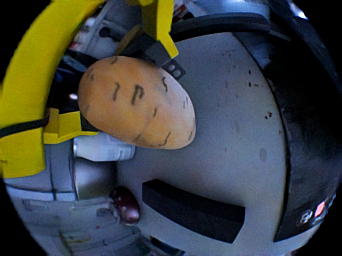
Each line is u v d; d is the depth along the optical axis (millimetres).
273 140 61
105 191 191
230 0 69
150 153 147
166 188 108
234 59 86
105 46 265
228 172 82
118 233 798
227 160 85
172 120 61
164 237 112
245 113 79
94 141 116
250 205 62
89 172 157
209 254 65
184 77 126
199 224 64
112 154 136
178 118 64
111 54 313
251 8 51
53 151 250
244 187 70
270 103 64
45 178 181
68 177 281
